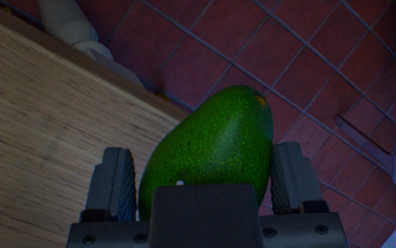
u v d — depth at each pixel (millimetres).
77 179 375
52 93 327
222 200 153
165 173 222
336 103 1593
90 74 337
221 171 219
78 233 165
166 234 140
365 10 1446
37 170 351
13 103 314
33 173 351
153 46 1161
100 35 1072
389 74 1650
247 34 1284
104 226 169
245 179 225
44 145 344
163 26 1147
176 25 1167
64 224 390
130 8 1080
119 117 368
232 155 220
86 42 513
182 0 1135
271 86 1424
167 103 421
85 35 549
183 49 1210
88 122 355
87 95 344
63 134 349
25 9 943
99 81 344
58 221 385
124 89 364
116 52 1117
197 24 1192
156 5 1107
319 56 1456
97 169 202
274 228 177
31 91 318
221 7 1201
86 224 169
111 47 1103
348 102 1619
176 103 1284
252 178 228
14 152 333
